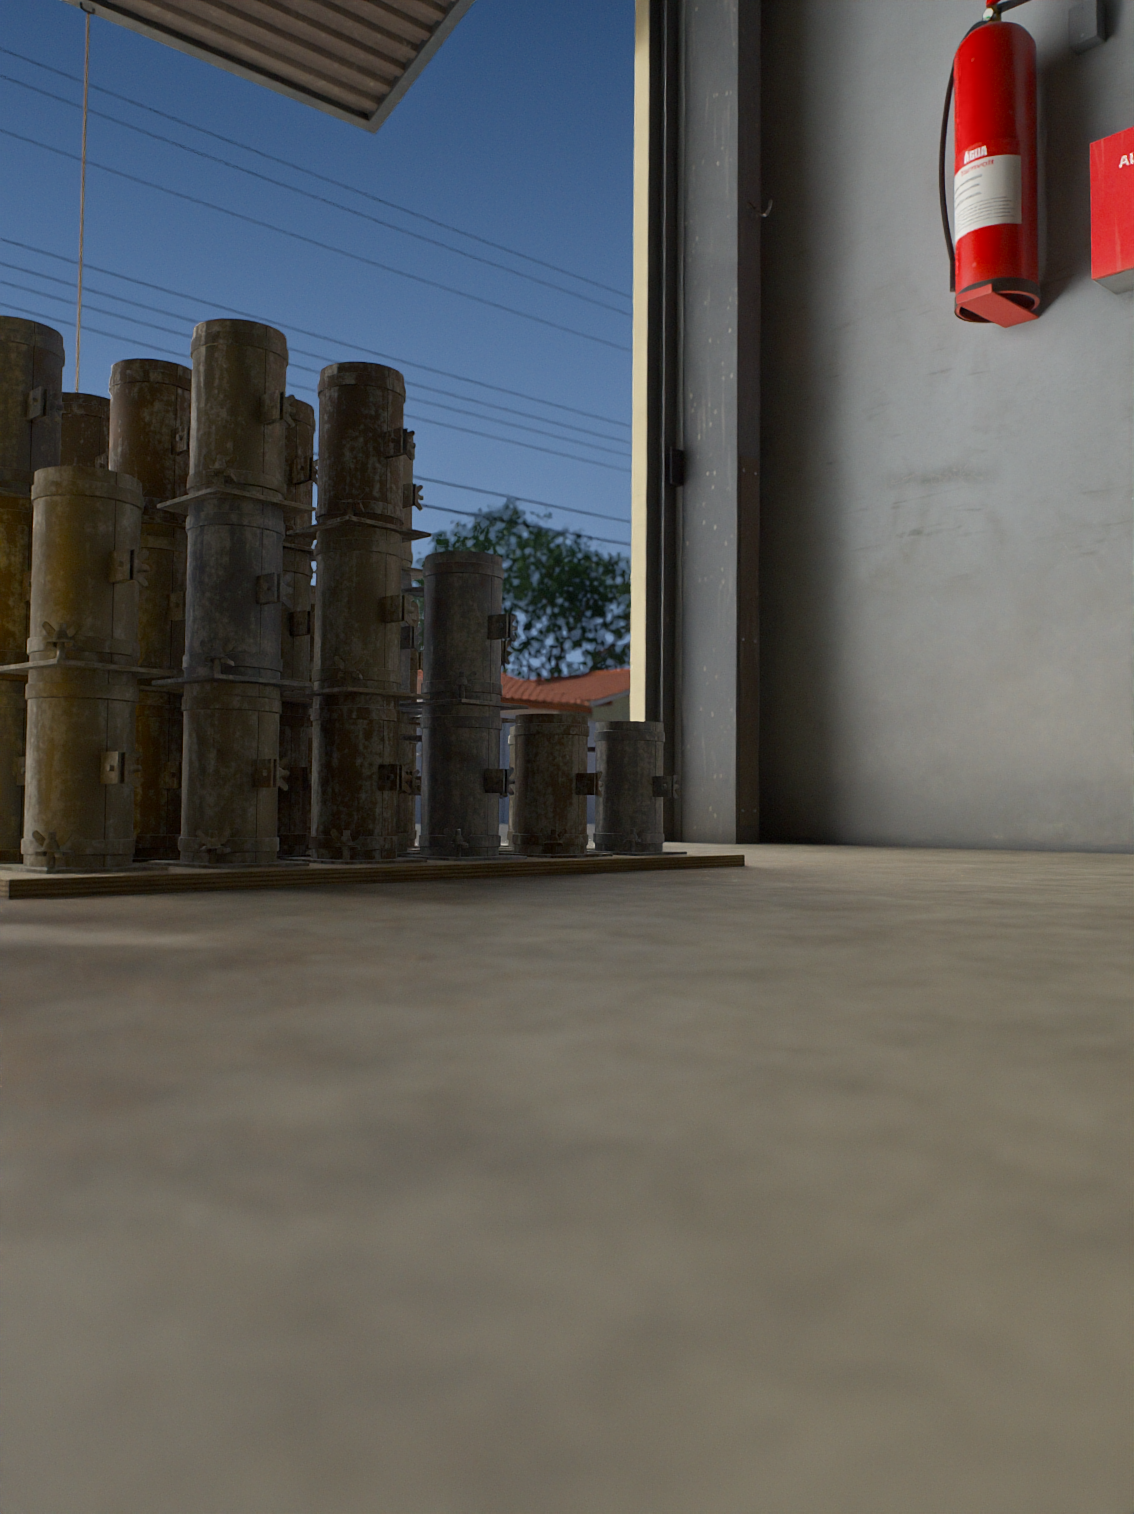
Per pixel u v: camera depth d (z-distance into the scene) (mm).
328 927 893
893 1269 233
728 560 3399
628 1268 232
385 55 4424
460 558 1668
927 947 797
